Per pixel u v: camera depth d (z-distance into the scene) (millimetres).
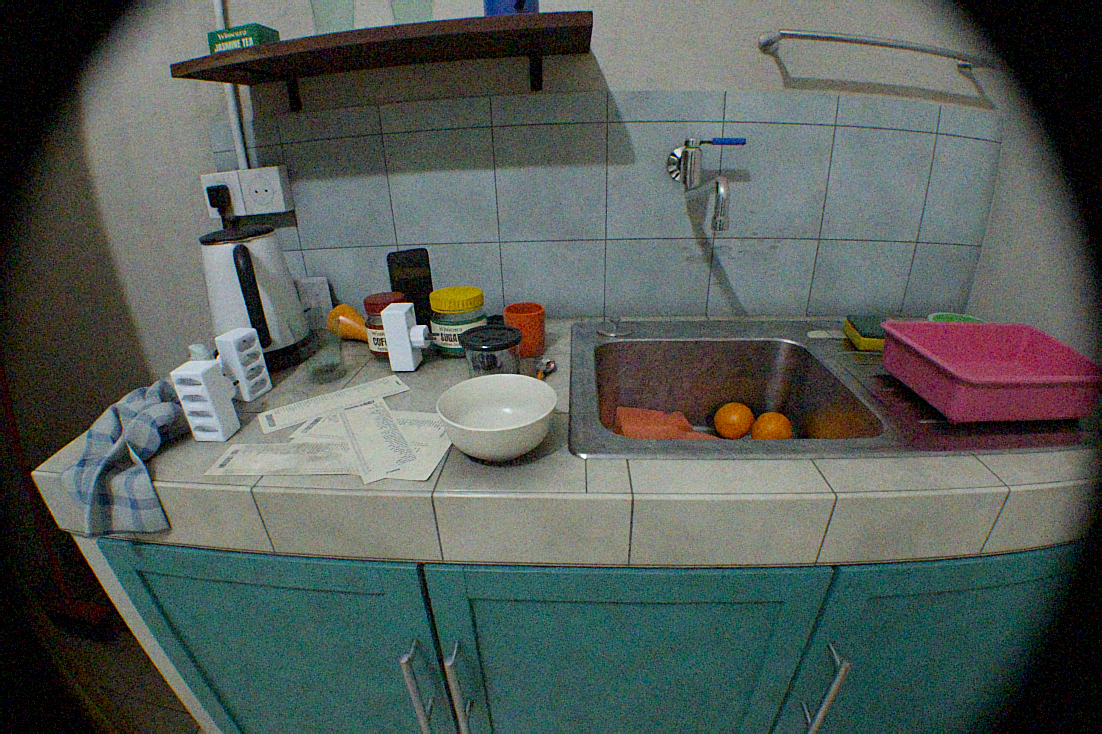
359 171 924
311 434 630
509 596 569
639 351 901
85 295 1079
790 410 885
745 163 878
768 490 501
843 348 844
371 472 550
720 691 648
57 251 1030
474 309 823
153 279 1052
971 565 516
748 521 505
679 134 864
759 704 647
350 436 621
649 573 541
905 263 934
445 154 903
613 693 660
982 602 555
